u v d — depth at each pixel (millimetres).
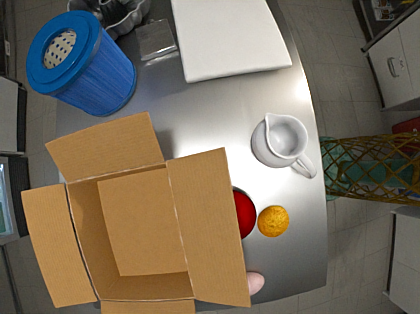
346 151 807
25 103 1402
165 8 509
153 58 512
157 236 513
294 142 460
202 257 357
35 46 282
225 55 473
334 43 1336
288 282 514
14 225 1111
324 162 1177
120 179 513
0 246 1433
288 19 1342
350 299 1365
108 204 515
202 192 343
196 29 473
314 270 512
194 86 511
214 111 511
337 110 1348
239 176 513
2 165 1079
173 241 512
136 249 515
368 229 1355
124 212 514
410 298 1065
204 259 356
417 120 1020
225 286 340
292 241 512
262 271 515
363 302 1363
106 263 469
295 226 511
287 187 510
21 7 1390
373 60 1202
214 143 513
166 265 514
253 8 468
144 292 419
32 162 1406
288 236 512
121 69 417
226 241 331
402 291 1127
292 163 420
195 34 473
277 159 403
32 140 1403
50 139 1398
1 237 989
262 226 487
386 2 1104
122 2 503
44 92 289
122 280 488
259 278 475
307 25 1339
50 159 1400
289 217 511
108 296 400
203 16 472
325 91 1348
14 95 1213
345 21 1327
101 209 511
